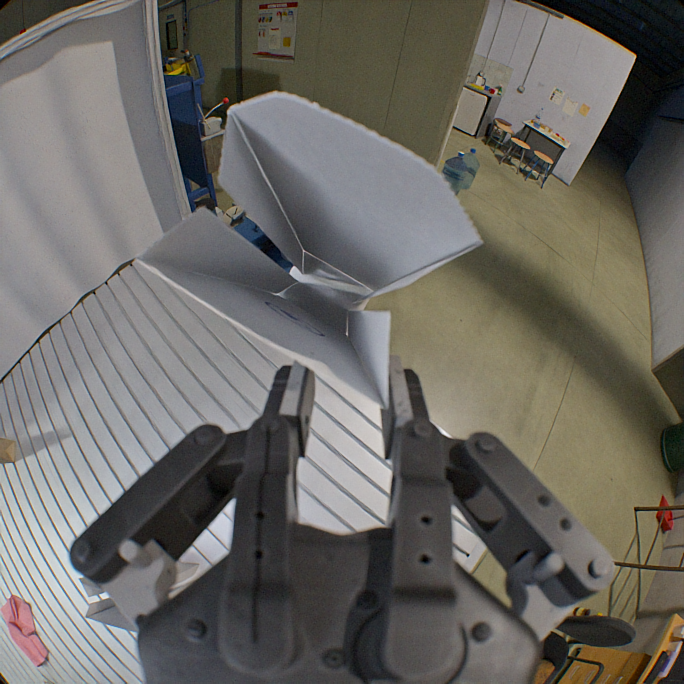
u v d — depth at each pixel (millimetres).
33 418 545
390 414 92
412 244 135
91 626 320
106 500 504
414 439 81
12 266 470
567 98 2928
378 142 69
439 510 57
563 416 1754
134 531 51
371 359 136
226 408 667
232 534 51
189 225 93
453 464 78
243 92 3162
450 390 1765
